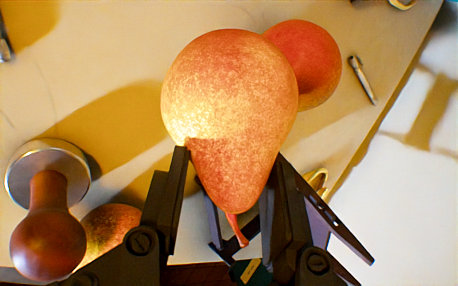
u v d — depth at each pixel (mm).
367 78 334
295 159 339
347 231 232
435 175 354
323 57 181
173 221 92
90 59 174
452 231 321
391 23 308
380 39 311
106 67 181
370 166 430
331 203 466
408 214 370
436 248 330
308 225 108
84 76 177
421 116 387
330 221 239
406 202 376
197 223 305
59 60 165
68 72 171
